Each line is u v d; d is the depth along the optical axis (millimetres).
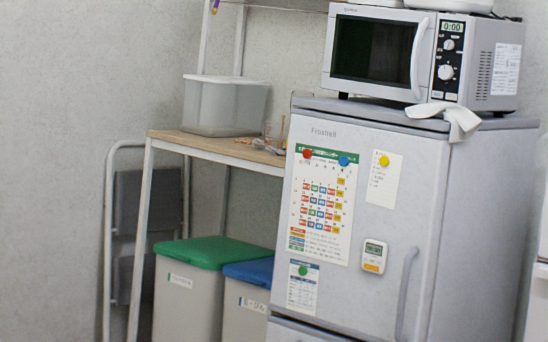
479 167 2830
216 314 3456
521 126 2994
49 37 3463
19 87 3387
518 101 3189
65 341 3615
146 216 3573
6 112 3356
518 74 2995
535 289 2728
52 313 3562
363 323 2778
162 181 3861
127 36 3721
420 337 2688
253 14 3865
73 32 3537
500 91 2921
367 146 2808
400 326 2660
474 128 2729
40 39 3435
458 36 2780
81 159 3609
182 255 3490
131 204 3742
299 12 3734
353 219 2821
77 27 3548
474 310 2896
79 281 3644
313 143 2919
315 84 3672
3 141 3356
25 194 3439
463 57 2768
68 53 3529
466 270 2835
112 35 3668
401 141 2743
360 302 2789
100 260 3711
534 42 3168
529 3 3186
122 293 3695
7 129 3364
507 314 3057
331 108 2886
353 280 2807
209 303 3434
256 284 3259
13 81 3367
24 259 3455
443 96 2798
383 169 2771
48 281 3539
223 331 3381
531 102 3162
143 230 3568
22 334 3469
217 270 3422
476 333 2921
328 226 2868
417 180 2706
